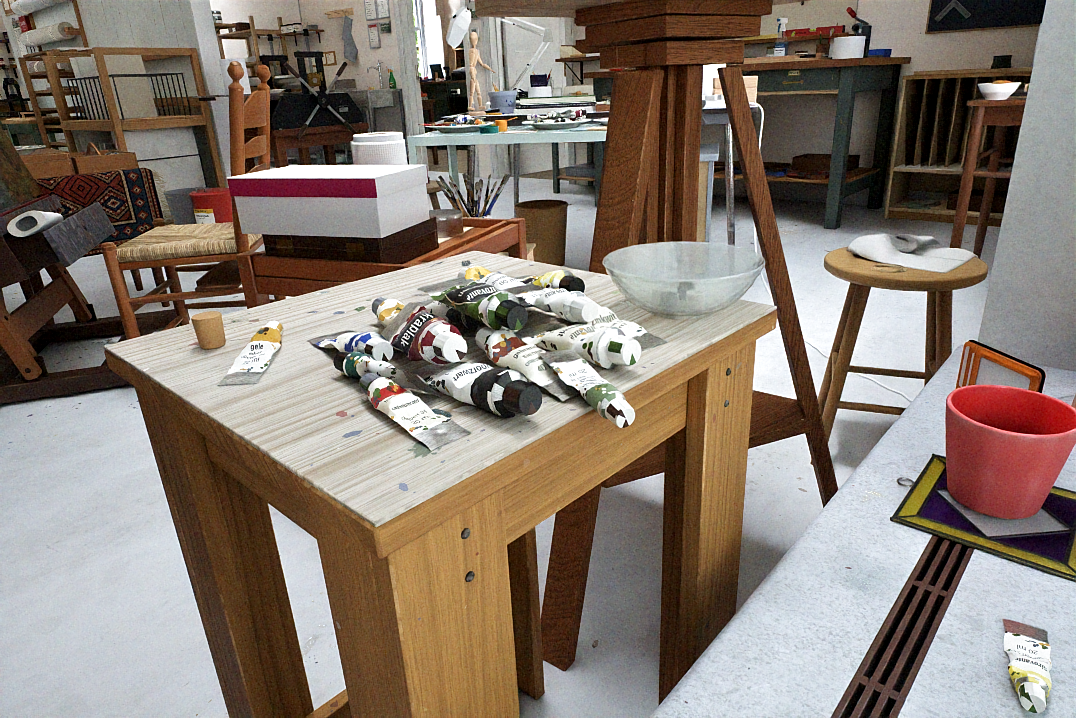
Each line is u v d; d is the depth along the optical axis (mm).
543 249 3359
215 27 4644
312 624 1199
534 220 3300
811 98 4656
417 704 397
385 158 1533
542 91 3113
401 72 7170
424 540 372
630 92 972
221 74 4607
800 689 479
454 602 401
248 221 1377
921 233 3793
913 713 458
